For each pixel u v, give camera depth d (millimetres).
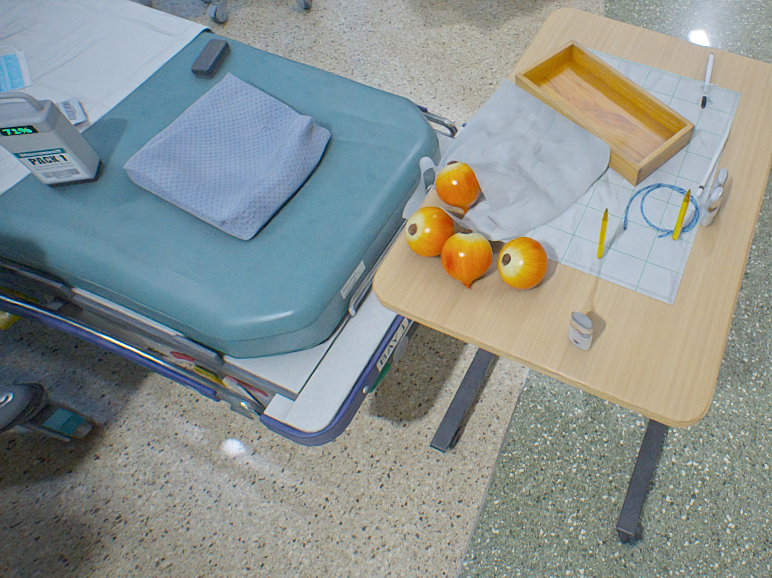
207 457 1620
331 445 1651
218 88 1428
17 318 1585
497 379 1775
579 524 1559
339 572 1478
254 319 1167
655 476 1634
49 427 1535
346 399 1219
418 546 1516
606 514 1575
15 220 1275
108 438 1644
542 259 949
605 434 1695
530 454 1657
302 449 1641
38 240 1251
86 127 1428
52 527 1539
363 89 1539
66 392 1713
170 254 1240
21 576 1496
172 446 1634
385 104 1510
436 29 2690
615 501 1594
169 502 1557
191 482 1584
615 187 1113
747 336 1883
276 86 1533
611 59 1320
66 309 1367
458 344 1834
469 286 976
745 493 1616
